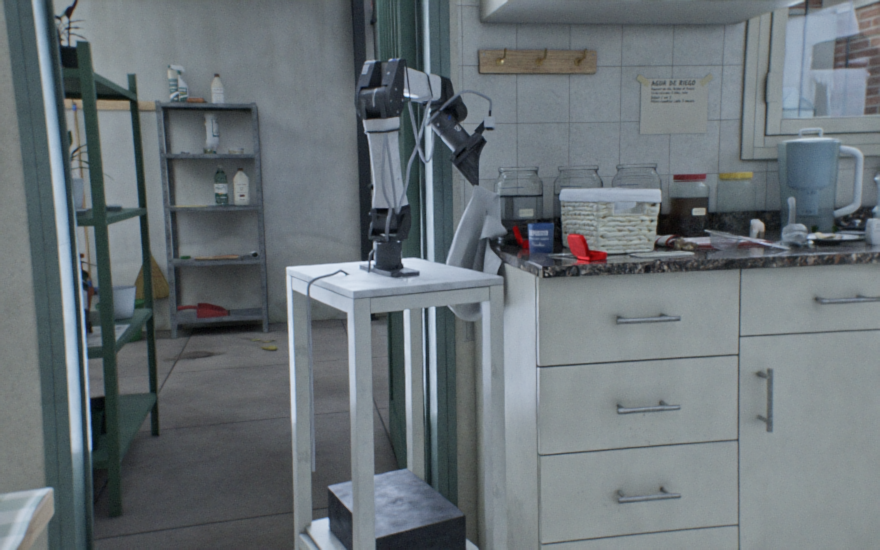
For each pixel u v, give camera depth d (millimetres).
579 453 1680
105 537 2447
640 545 1733
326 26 5588
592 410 1675
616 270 1624
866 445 1824
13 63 1882
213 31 5437
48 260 1941
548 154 2188
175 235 5511
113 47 5322
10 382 1965
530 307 1676
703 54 2253
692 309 1699
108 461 2568
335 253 5774
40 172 1917
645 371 1691
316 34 5579
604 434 1687
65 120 2018
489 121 1910
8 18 1871
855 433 1815
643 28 2206
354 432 1550
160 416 3601
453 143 1940
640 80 2219
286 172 5637
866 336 1794
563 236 1962
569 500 1686
